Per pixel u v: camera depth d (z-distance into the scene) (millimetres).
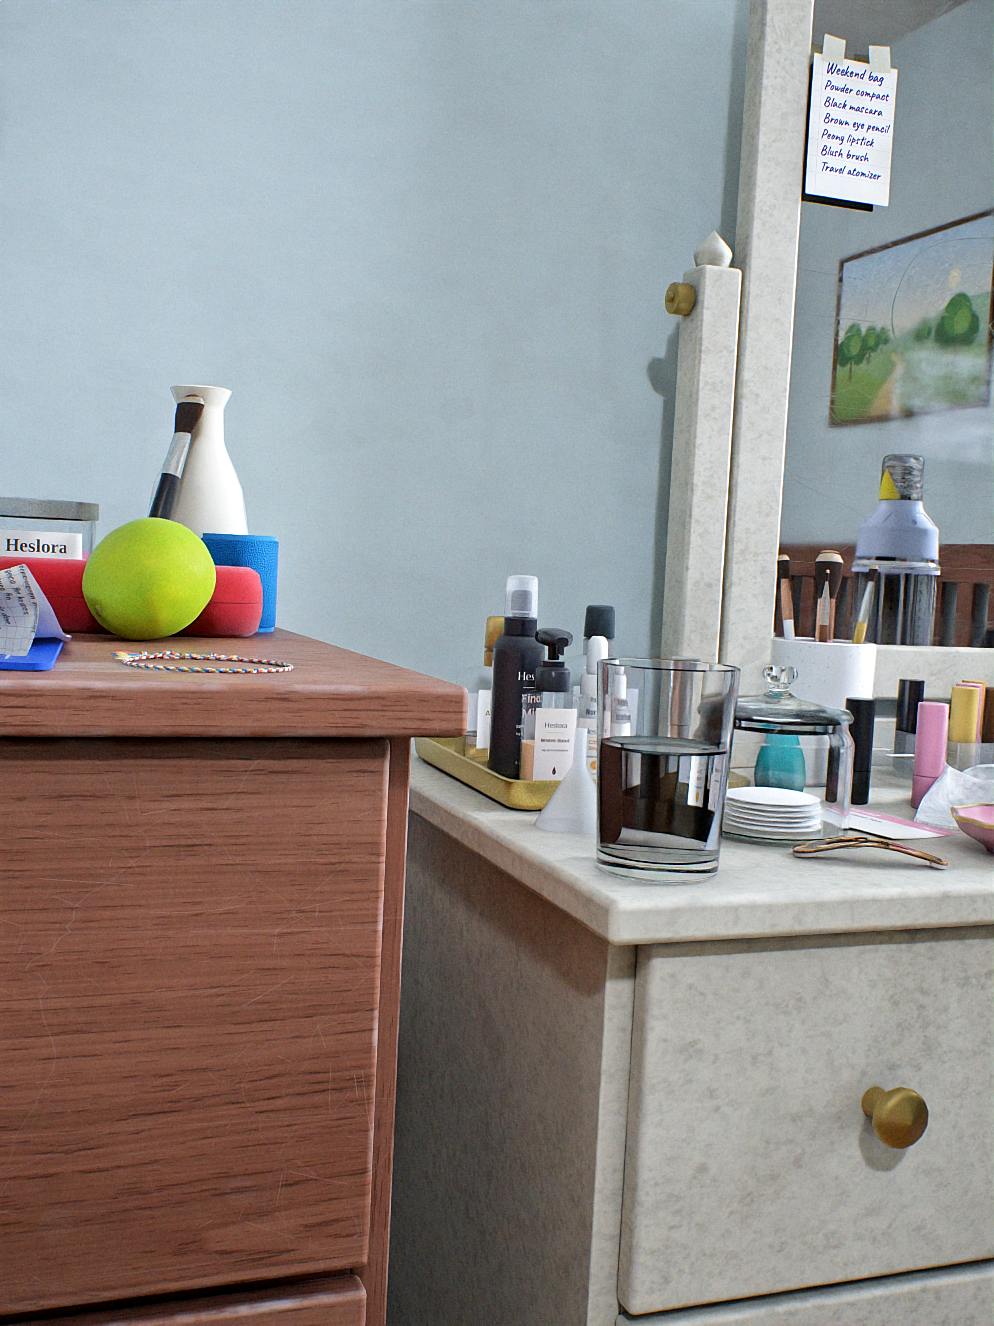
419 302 1047
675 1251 666
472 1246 836
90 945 537
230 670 574
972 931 711
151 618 719
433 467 1063
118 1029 544
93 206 961
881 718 1119
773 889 661
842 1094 692
